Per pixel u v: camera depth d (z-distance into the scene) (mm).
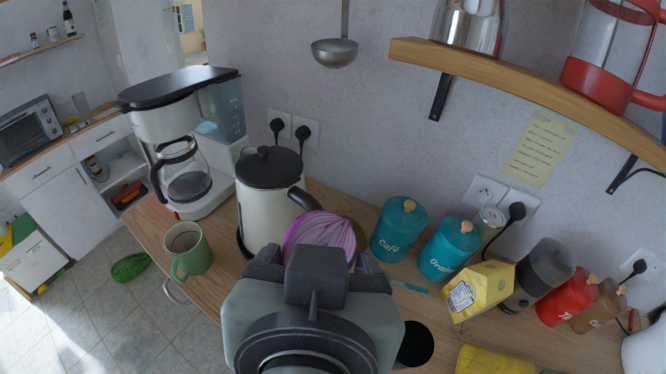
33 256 864
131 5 944
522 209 331
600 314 173
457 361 262
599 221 237
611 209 211
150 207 560
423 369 266
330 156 595
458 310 319
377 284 122
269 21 476
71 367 631
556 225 313
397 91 410
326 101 514
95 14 1026
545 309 271
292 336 76
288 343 76
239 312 94
